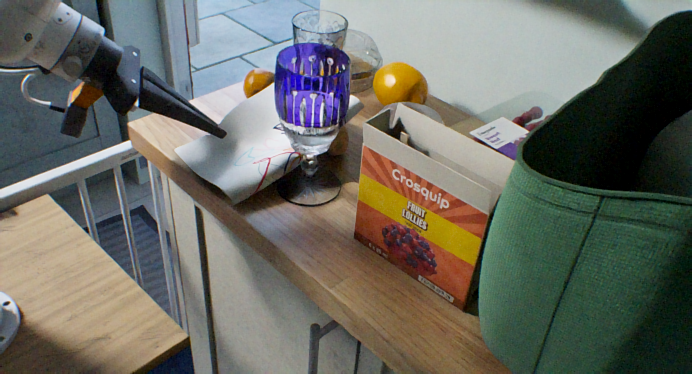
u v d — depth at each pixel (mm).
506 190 476
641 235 406
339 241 730
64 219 894
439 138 642
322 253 713
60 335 738
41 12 622
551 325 492
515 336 530
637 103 682
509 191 470
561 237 445
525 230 464
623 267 424
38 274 809
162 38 1968
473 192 572
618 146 700
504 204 478
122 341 737
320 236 735
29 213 898
